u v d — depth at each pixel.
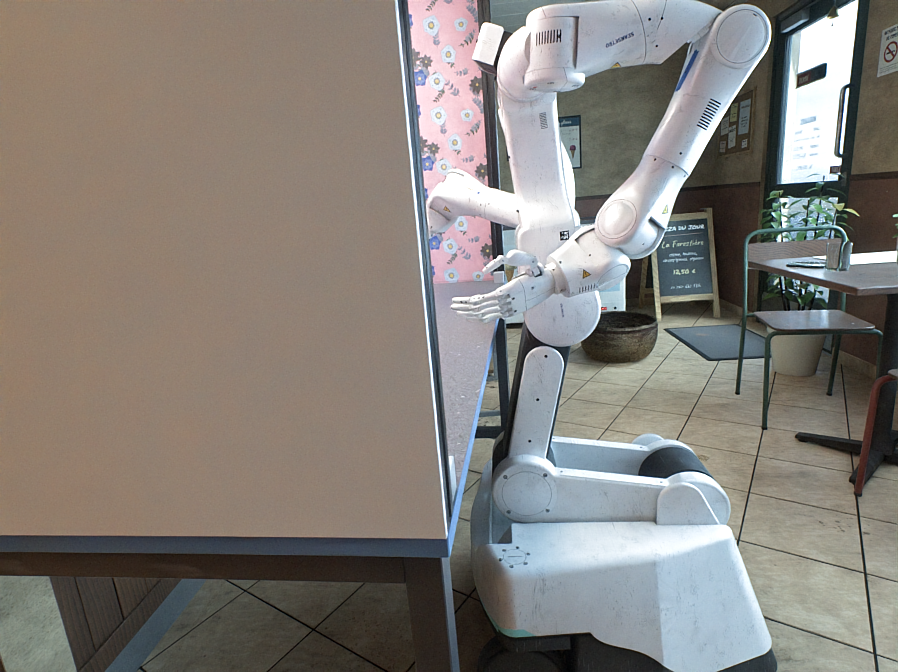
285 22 0.369
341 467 0.452
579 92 4.569
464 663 1.270
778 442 2.201
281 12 0.367
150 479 0.482
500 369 1.965
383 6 0.358
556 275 0.871
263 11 0.369
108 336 0.451
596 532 1.112
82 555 0.536
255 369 0.440
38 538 0.525
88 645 1.182
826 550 1.552
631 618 1.034
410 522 0.456
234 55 0.379
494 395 2.992
